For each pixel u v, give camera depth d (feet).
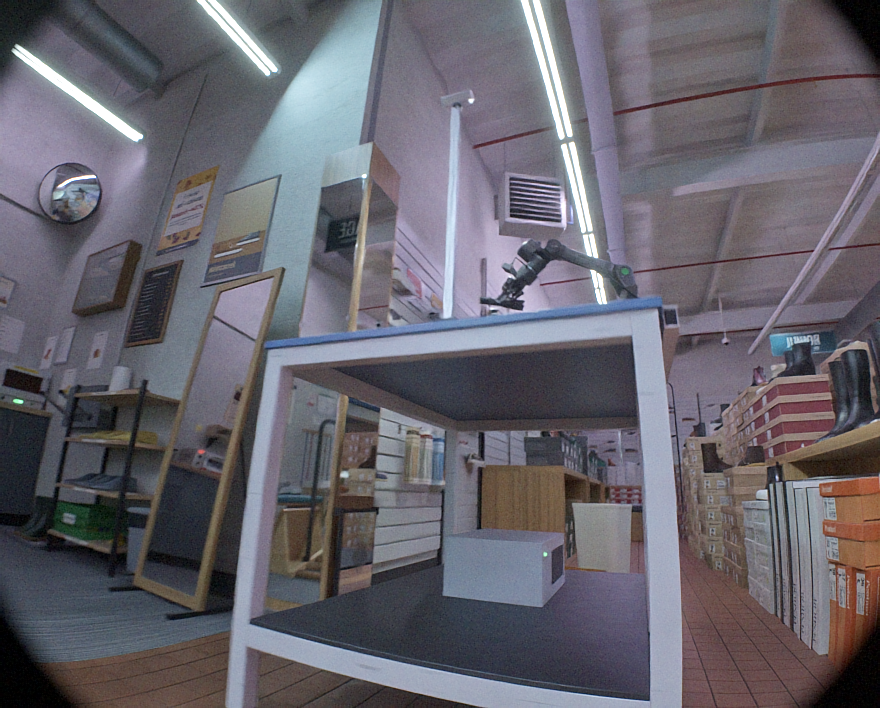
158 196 11.683
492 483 13.301
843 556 3.760
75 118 13.260
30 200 11.967
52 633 3.830
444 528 7.033
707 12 11.155
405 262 10.228
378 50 10.014
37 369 11.872
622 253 18.675
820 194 17.727
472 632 3.277
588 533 10.350
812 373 8.826
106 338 10.613
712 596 7.635
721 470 11.406
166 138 12.664
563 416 6.660
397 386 5.185
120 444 7.510
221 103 11.898
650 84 13.561
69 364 11.082
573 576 5.753
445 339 3.280
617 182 14.414
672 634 2.191
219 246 9.682
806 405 8.456
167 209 11.239
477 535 4.861
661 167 16.257
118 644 4.039
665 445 2.501
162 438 8.623
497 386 4.970
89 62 12.864
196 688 3.413
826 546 4.211
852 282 25.189
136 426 7.526
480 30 12.323
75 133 13.284
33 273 12.043
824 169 13.774
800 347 9.038
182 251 10.305
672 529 2.355
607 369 4.127
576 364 4.012
